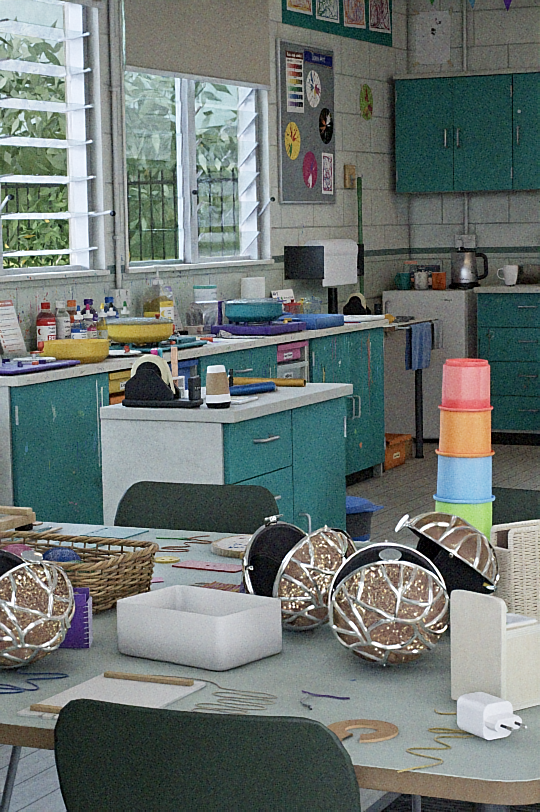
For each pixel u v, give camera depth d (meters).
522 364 9.738
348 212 9.717
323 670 2.241
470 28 10.292
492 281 10.386
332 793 1.780
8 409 5.750
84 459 6.147
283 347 7.611
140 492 3.387
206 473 4.616
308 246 8.954
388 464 8.959
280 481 4.881
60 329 6.891
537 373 9.708
